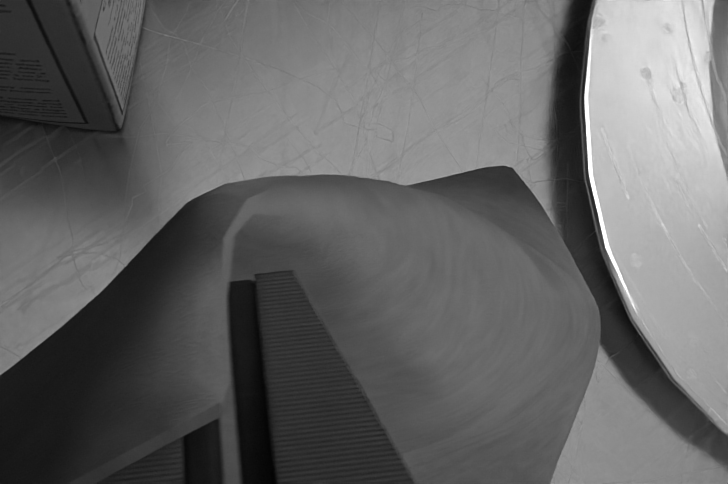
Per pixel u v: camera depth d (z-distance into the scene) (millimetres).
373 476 75
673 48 325
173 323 80
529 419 283
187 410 73
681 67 325
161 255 86
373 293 125
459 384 184
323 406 79
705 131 325
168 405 74
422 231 132
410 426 209
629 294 310
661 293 312
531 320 201
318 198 100
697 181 321
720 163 324
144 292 83
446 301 150
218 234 82
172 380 76
